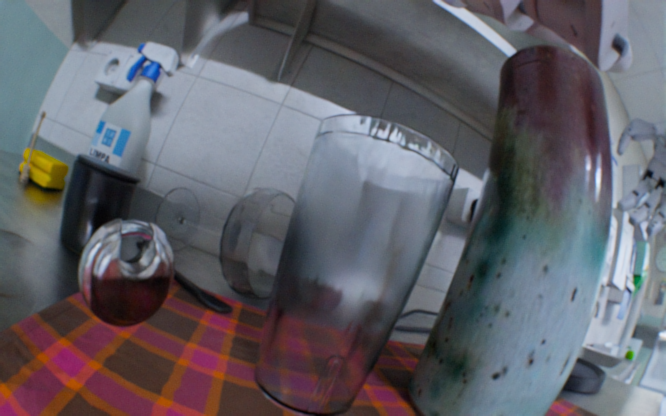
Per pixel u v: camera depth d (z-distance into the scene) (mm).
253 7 391
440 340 162
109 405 54
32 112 246
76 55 301
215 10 377
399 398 164
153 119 386
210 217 404
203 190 418
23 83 167
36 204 156
